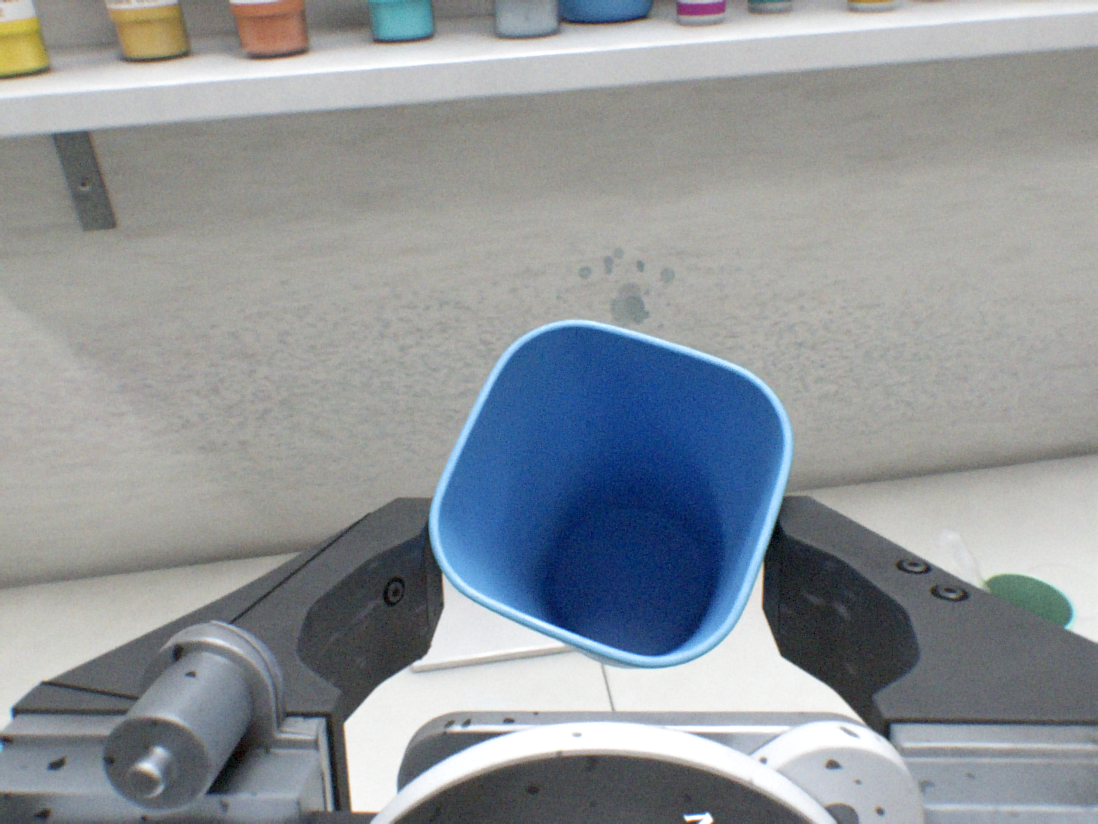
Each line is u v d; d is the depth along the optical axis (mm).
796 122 590
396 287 612
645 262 627
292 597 142
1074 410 742
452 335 636
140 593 667
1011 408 732
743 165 601
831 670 157
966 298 674
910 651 129
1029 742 102
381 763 524
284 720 110
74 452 644
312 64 402
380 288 611
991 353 702
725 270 637
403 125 560
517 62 398
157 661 106
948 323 684
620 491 260
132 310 597
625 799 71
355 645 154
